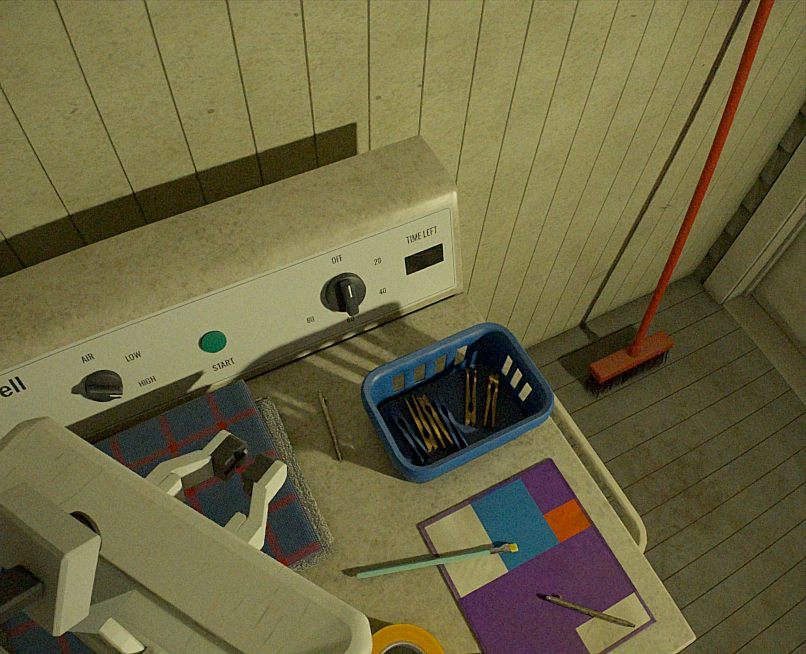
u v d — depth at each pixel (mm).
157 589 246
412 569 662
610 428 1744
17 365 630
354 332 810
